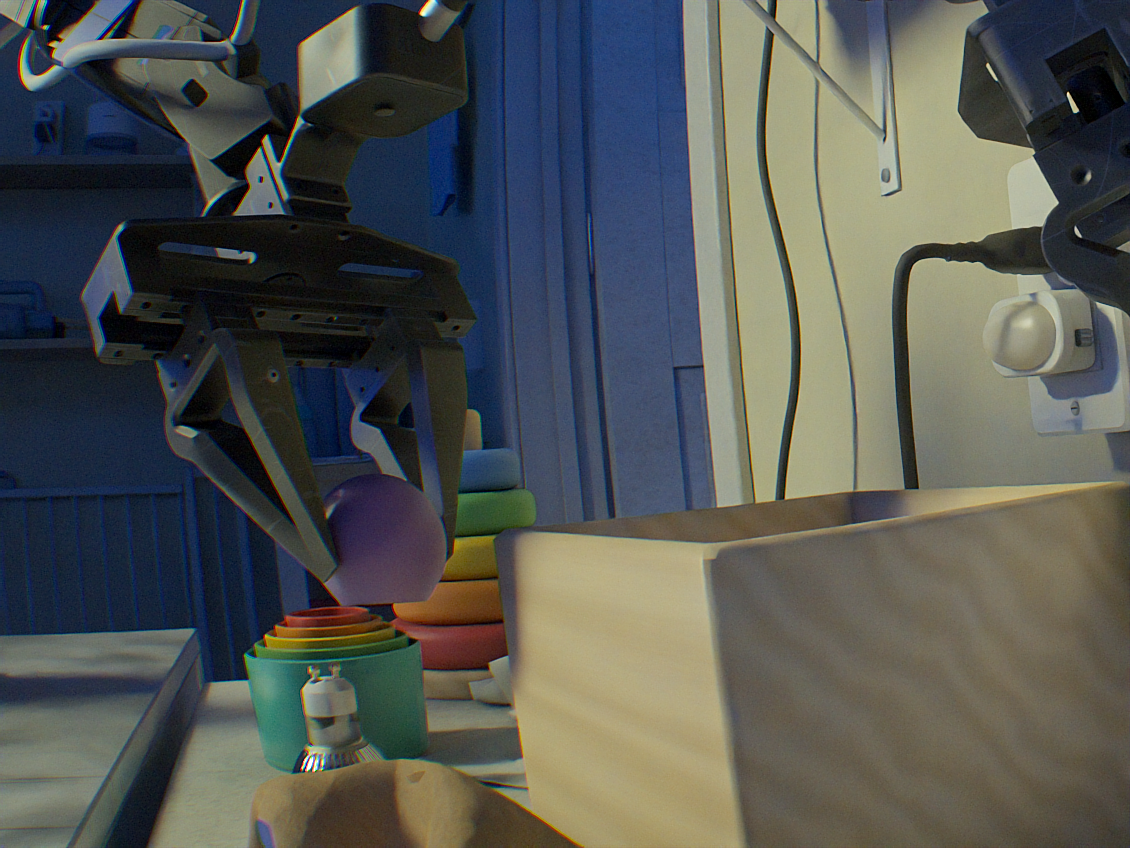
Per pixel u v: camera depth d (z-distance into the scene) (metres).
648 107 1.879
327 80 0.365
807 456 0.846
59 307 2.123
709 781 0.272
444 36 0.390
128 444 2.165
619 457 1.761
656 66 1.904
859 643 0.294
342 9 2.582
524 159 1.800
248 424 0.334
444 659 0.621
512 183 1.784
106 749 0.402
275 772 0.451
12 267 2.072
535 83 1.827
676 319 1.848
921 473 0.712
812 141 0.831
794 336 0.770
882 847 0.286
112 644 0.669
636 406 1.789
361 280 0.428
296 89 2.497
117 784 0.374
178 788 0.412
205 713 0.557
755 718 0.271
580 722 0.323
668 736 0.285
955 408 0.679
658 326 1.830
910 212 0.718
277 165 0.386
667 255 1.857
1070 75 0.339
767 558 0.282
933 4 0.696
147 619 2.116
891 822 0.289
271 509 0.341
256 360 0.341
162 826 0.361
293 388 2.395
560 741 0.334
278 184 0.385
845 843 0.279
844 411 0.795
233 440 0.350
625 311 1.806
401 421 2.093
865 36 0.766
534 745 0.349
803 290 0.845
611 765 0.309
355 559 0.345
